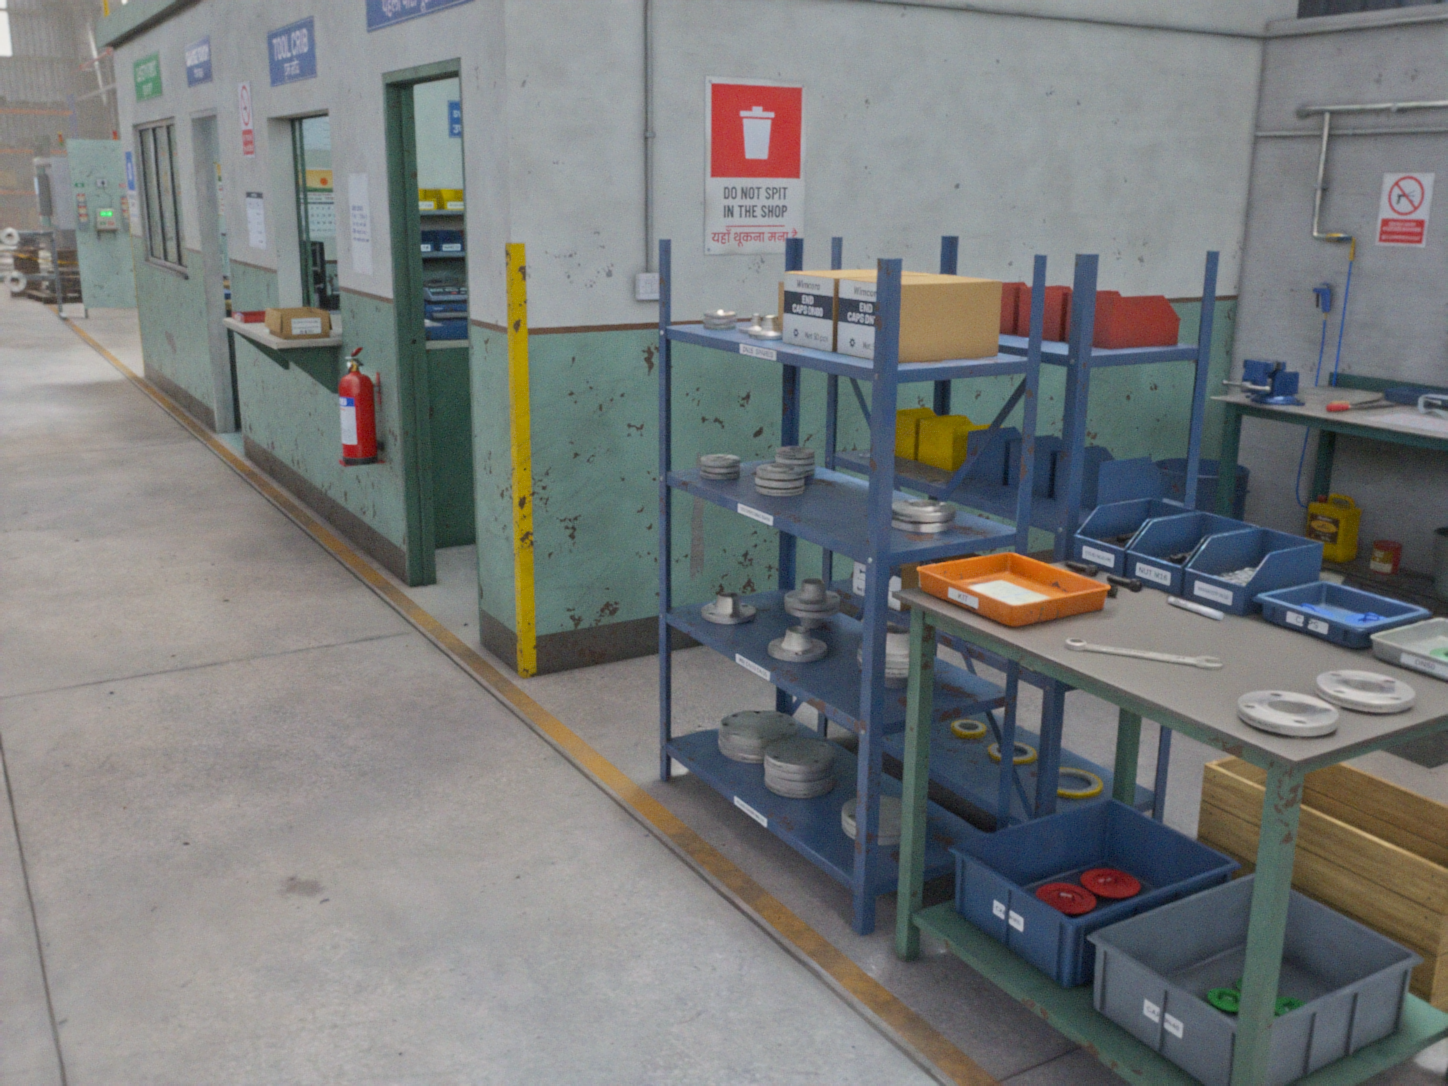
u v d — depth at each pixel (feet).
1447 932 9.142
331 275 26.858
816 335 10.430
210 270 29.565
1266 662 8.110
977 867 9.566
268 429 25.788
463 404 20.821
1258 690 7.656
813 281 10.378
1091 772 12.367
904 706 10.360
